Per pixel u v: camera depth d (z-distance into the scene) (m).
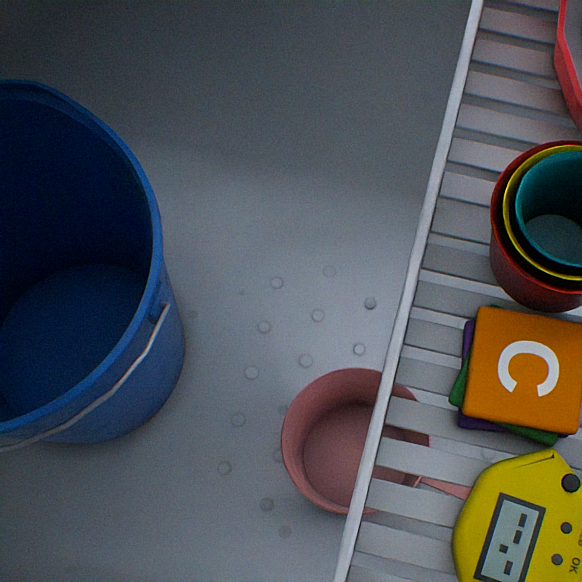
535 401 0.387
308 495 0.675
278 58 0.717
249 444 0.786
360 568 0.391
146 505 0.768
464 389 0.396
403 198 0.835
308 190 0.842
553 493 0.377
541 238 0.423
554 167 0.385
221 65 0.742
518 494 0.376
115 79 0.791
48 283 0.817
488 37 0.636
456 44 0.652
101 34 0.738
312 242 0.835
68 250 0.796
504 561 0.368
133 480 0.774
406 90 0.717
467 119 0.450
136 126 0.838
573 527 0.373
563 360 0.392
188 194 0.845
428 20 0.634
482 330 0.396
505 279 0.406
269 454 0.784
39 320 0.808
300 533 0.764
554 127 0.450
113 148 0.586
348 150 0.808
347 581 0.389
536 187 0.394
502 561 0.368
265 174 0.843
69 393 0.531
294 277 0.827
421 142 0.776
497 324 0.396
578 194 0.405
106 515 0.764
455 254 0.431
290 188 0.842
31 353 0.800
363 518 0.770
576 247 0.422
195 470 0.778
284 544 0.761
